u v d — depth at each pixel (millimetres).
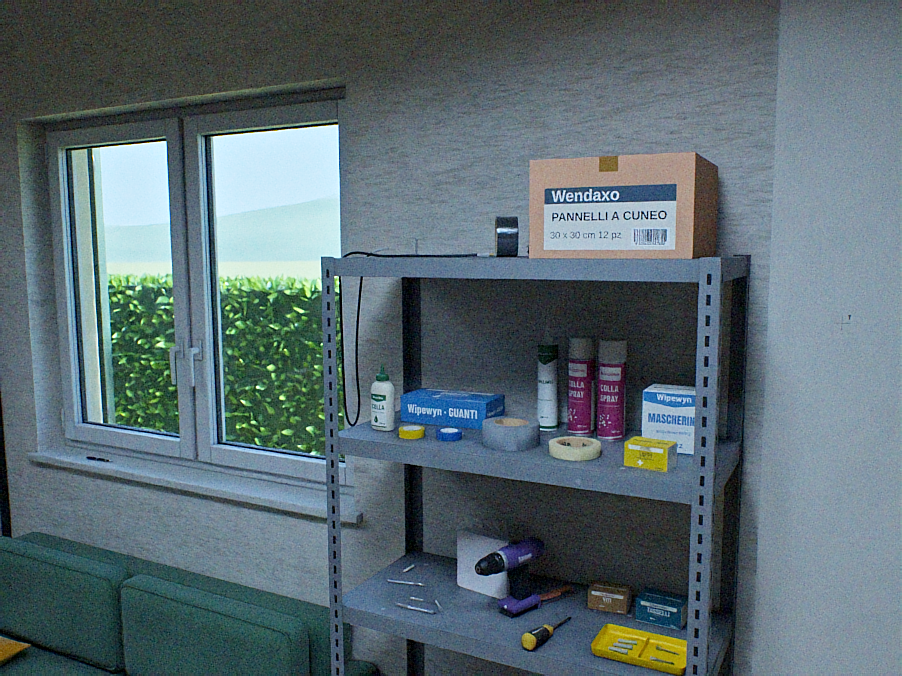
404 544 2313
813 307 1659
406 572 2133
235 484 2654
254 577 2611
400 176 2185
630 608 1913
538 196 1618
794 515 1721
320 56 2265
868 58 1562
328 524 1926
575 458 1667
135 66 2613
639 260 1504
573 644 1742
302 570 2509
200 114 2654
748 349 1805
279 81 2343
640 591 1989
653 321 1900
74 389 3099
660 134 1845
